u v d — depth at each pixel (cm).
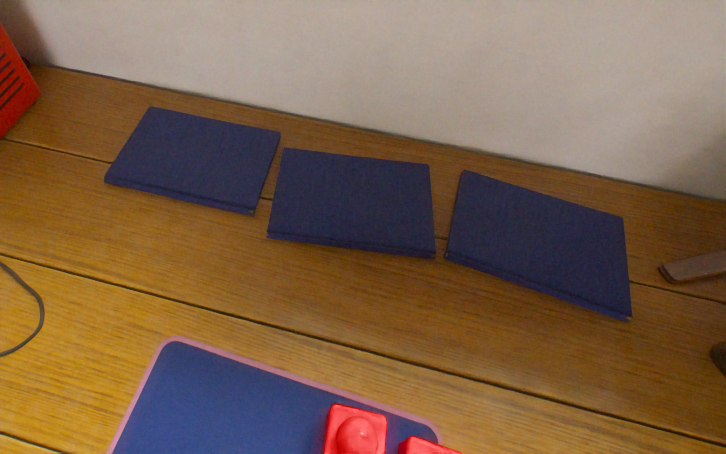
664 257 49.7
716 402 40.5
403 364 41.6
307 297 45.3
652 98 47.0
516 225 50.3
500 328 44.0
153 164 53.9
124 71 64.0
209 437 37.1
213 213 51.2
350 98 57.4
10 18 61.3
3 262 46.5
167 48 58.5
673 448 38.1
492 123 54.9
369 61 52.2
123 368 40.5
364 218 50.2
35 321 42.9
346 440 32.7
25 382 39.5
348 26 49.3
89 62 64.4
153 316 43.6
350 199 51.7
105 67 64.4
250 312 44.2
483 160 57.6
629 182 56.9
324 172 54.1
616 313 44.4
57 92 62.7
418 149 58.4
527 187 55.1
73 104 61.4
